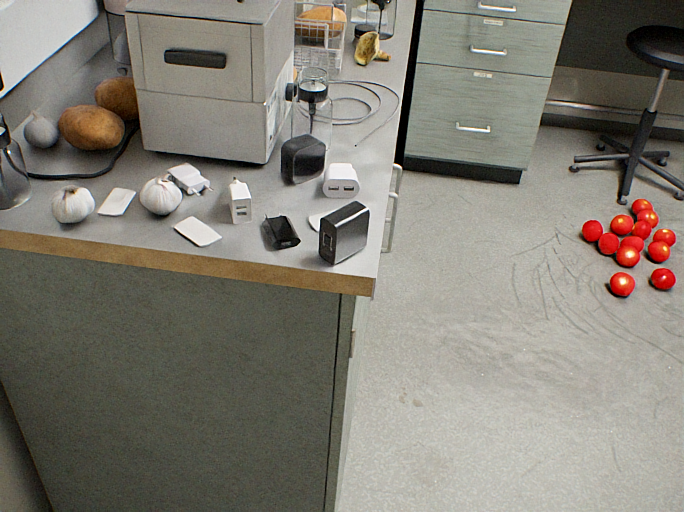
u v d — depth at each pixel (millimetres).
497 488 1565
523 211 2459
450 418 1714
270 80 905
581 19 2636
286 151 913
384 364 1843
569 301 2090
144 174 935
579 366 1880
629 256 2206
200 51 859
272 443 1032
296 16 1372
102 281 862
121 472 1141
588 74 2829
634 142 2595
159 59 873
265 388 952
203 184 906
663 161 2776
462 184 2575
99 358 959
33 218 843
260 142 931
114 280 858
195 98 902
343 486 1545
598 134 2965
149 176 932
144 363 953
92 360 964
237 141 935
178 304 870
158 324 898
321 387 935
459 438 1668
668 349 1952
